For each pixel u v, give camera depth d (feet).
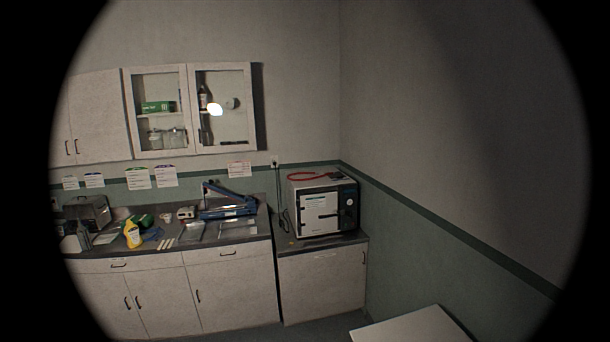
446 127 3.161
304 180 5.976
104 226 5.471
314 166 7.255
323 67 6.614
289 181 6.134
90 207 5.004
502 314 2.416
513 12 2.003
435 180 3.466
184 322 5.279
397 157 4.377
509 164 2.324
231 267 5.269
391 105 4.409
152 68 4.635
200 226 5.619
